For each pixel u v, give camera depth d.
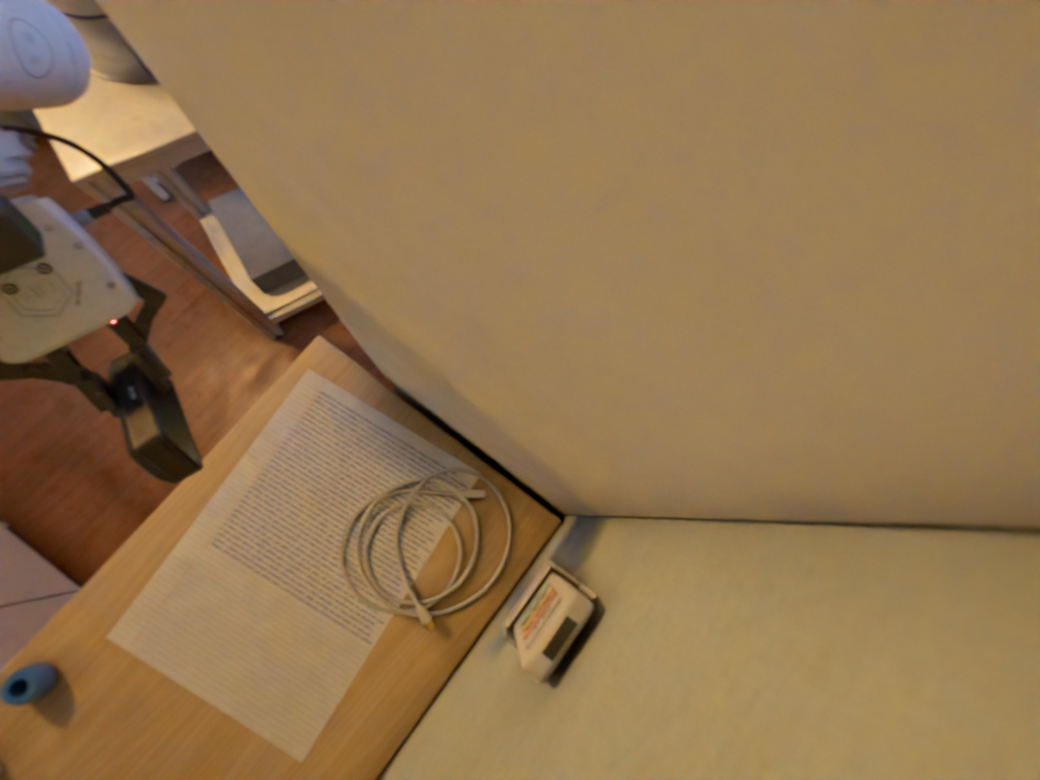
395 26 0.115
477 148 0.135
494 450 0.712
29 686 0.688
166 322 1.757
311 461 0.810
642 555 0.363
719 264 0.112
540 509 0.822
